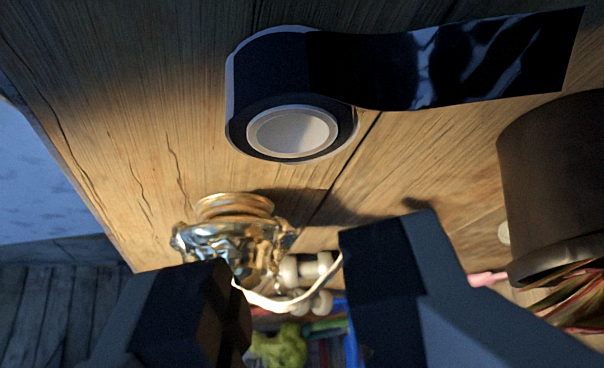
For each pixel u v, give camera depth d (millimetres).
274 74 119
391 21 131
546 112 182
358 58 127
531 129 185
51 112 158
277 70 120
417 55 127
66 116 162
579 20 115
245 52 128
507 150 199
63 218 537
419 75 127
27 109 158
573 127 172
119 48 131
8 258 3198
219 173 219
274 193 252
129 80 145
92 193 229
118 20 121
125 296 57
